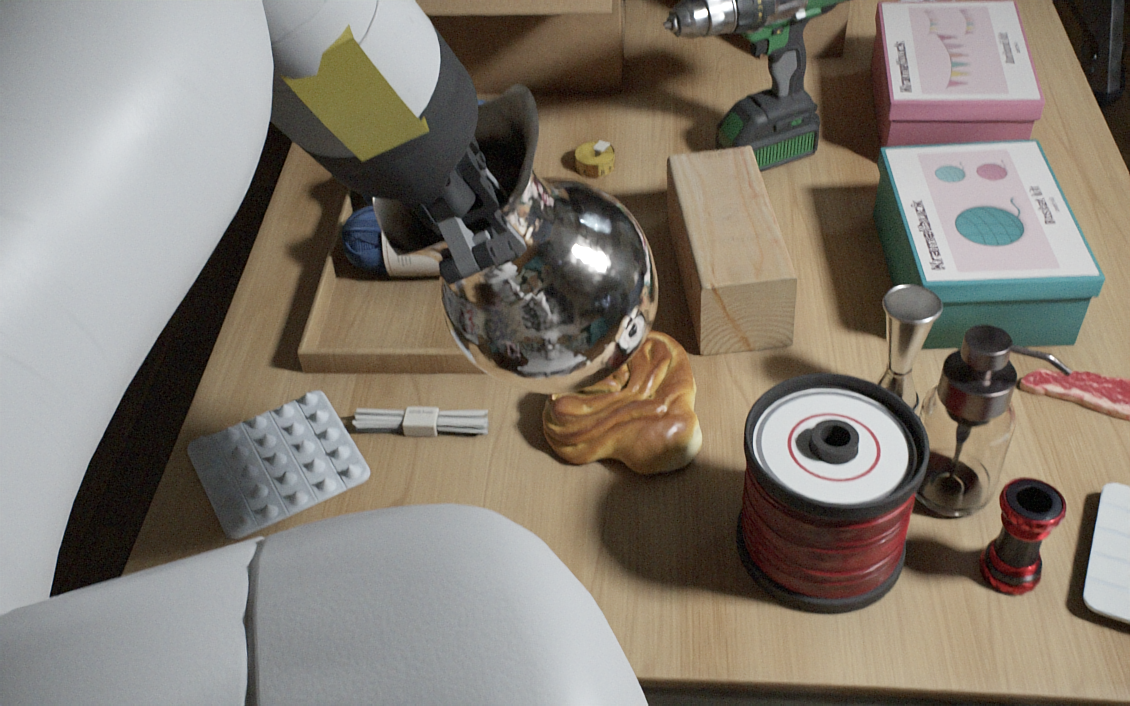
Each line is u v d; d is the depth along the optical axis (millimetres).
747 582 938
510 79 1440
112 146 206
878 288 1175
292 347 1152
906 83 1276
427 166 498
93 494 2042
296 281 1222
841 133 1364
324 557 133
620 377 1039
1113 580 912
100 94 207
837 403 905
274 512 1003
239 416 1090
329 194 1325
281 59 414
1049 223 1101
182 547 989
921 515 978
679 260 1191
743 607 922
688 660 892
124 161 207
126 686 120
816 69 1461
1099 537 939
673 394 1025
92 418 203
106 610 133
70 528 1994
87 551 1959
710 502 995
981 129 1270
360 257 1177
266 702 116
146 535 1000
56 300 193
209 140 225
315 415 1071
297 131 460
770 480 841
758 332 1102
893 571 923
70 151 200
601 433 1012
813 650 894
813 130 1307
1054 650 890
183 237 221
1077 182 1278
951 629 903
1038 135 1341
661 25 1554
